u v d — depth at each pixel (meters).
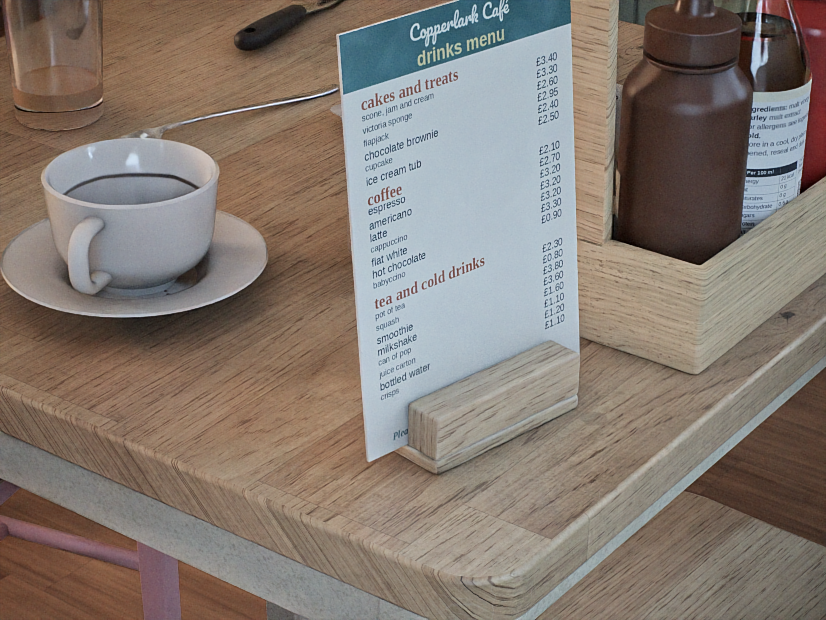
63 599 2.156
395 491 0.964
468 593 0.903
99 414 1.025
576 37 1.034
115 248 1.092
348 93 0.903
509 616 0.914
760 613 1.382
